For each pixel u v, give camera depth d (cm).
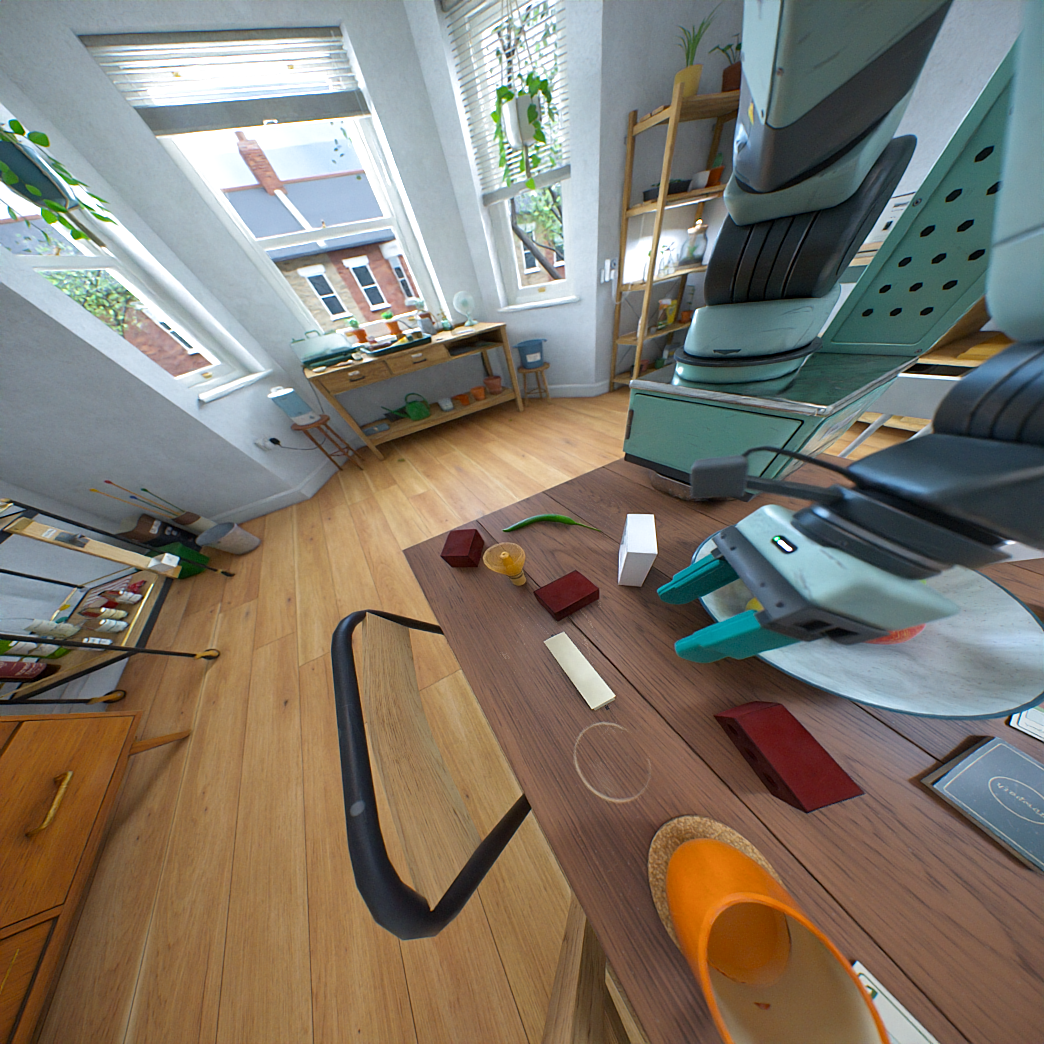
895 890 20.3
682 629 36.0
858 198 22.3
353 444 267.5
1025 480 9.3
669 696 31.0
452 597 45.5
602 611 39.5
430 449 243.7
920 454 12.2
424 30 135.9
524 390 263.5
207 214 148.8
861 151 18.9
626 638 36.3
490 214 192.5
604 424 223.4
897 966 18.5
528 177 150.4
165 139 135.7
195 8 114.5
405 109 152.1
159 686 118.7
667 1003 18.7
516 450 216.6
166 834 82.5
